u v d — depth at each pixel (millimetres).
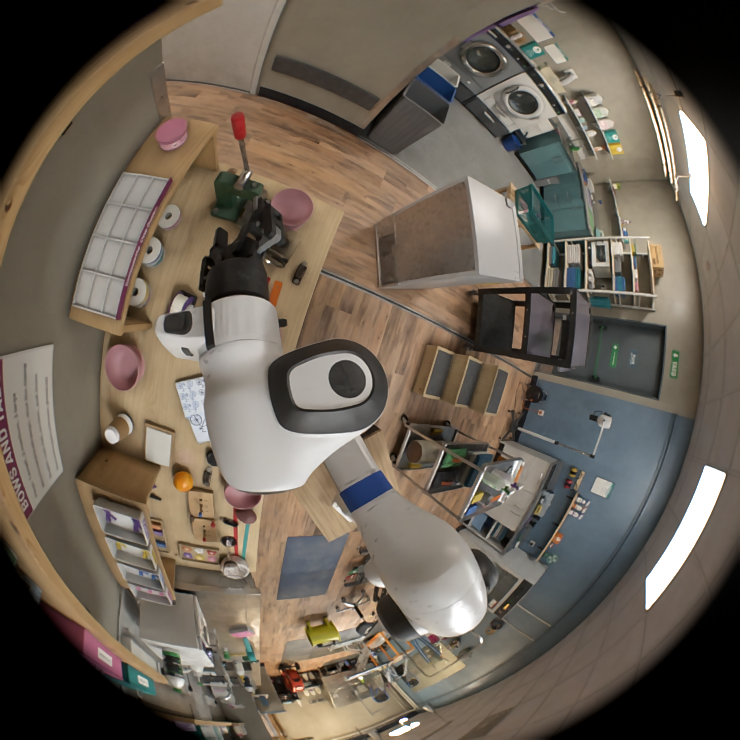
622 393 1935
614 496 1618
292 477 171
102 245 219
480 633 1994
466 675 1463
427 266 1185
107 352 349
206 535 564
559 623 1188
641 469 1423
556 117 1517
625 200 1793
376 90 843
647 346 1761
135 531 290
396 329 1781
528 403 3145
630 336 2013
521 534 2330
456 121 1755
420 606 153
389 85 786
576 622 996
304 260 643
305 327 1443
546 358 1447
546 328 1794
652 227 1457
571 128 1535
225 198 439
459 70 1201
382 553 198
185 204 429
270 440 168
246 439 159
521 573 1854
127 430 401
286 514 1557
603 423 1833
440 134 1681
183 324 170
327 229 657
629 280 1945
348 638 2449
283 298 634
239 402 165
